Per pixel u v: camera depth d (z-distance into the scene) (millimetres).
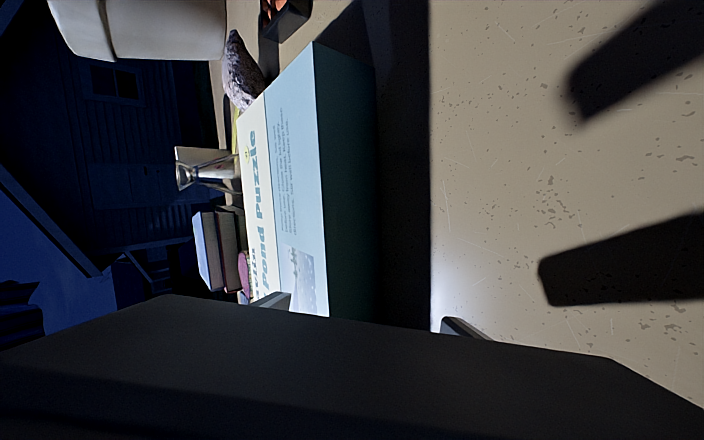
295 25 224
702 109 65
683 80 67
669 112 70
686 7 65
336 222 144
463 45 113
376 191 166
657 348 76
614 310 83
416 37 132
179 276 8846
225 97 506
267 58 302
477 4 106
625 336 81
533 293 101
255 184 235
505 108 102
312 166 140
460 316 130
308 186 147
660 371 76
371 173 162
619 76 76
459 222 124
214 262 381
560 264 93
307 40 222
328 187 139
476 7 107
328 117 136
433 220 136
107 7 327
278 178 185
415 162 142
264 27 249
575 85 84
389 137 156
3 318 926
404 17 137
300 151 150
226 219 390
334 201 142
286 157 168
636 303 79
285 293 101
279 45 271
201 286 9304
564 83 87
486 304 118
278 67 279
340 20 182
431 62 127
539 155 95
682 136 68
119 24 346
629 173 77
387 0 145
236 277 401
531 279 101
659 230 73
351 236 153
